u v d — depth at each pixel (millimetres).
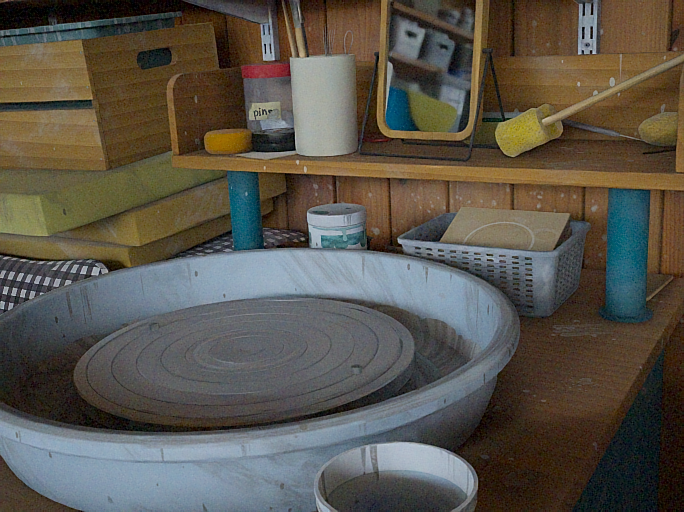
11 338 841
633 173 890
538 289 987
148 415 686
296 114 1121
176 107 1187
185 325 893
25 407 817
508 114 1151
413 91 1086
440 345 914
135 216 1265
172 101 1182
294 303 945
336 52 1462
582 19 1201
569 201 1293
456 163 1005
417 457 565
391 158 1069
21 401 827
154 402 710
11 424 610
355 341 822
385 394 725
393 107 1108
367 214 1507
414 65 1082
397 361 768
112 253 1296
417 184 1435
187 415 682
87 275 1220
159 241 1333
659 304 1029
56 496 645
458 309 904
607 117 1112
